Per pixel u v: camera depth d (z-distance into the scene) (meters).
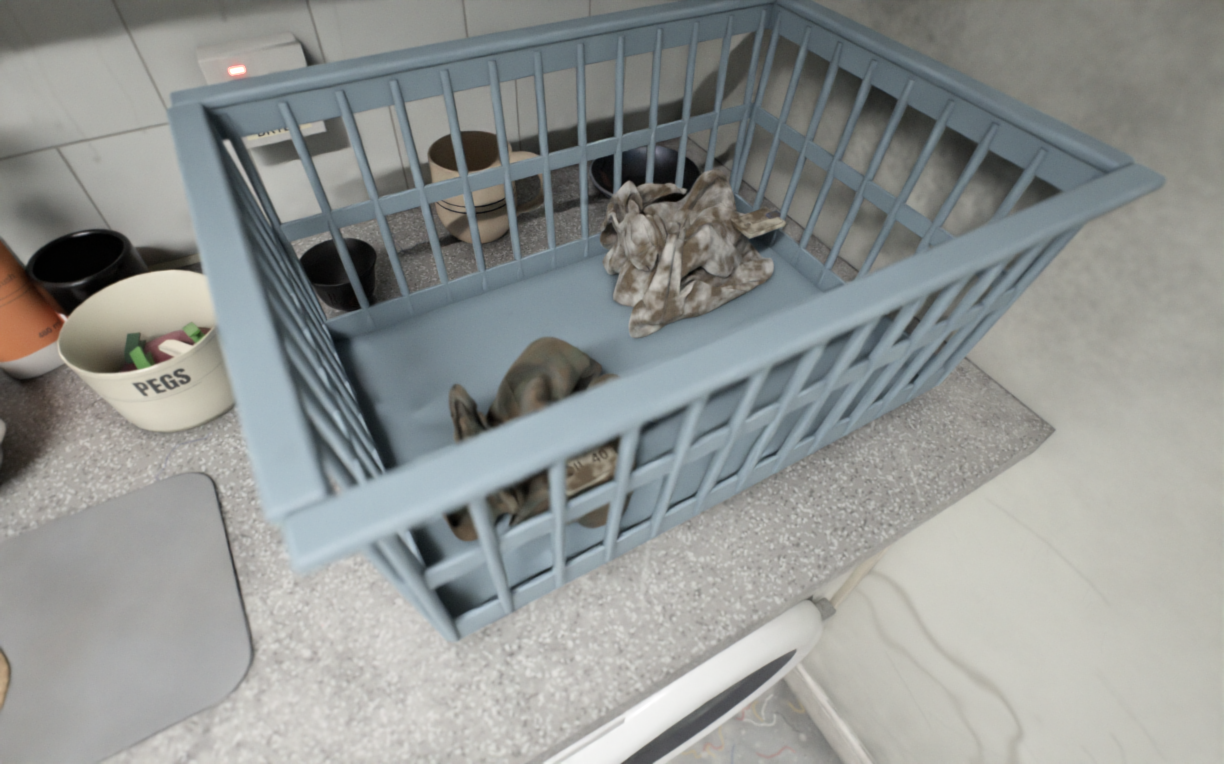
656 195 0.626
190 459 0.515
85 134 0.556
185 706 0.391
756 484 0.520
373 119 0.678
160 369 0.475
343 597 0.445
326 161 0.683
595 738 0.521
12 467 0.503
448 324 0.623
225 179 0.362
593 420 0.255
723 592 0.458
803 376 0.372
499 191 0.666
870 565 0.858
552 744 0.389
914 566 0.810
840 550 0.483
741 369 0.278
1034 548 0.638
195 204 0.343
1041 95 0.482
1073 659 0.644
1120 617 0.581
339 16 0.595
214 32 0.553
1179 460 0.489
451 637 0.407
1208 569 0.497
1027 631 0.684
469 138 0.693
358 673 0.412
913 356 0.598
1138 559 0.546
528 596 0.432
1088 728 0.657
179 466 0.510
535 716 0.399
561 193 0.791
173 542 0.463
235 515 0.483
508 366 0.589
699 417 0.334
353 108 0.481
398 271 0.585
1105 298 0.495
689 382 0.270
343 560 0.463
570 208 0.770
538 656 0.424
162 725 0.383
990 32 0.497
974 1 0.499
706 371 0.275
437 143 0.674
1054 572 0.627
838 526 0.497
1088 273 0.499
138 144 0.582
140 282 0.541
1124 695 0.605
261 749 0.380
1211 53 0.385
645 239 0.582
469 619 0.408
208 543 0.464
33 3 0.478
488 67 0.513
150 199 0.619
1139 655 0.577
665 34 0.575
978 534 0.697
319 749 0.382
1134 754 0.617
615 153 0.630
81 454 0.514
